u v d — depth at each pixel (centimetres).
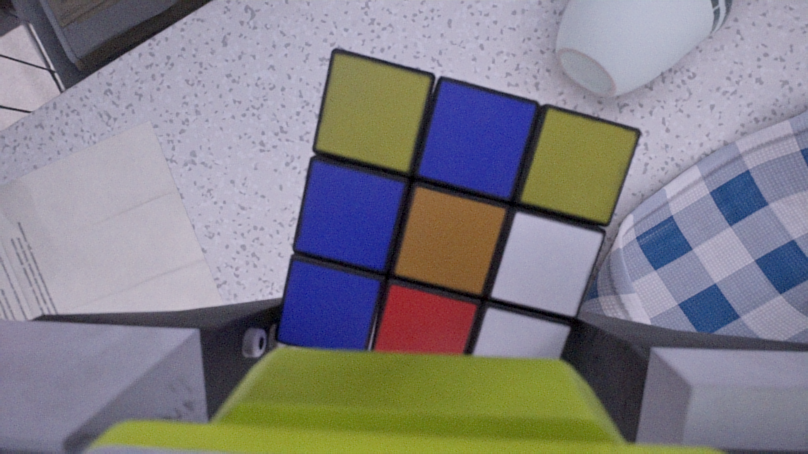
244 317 8.8
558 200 9.4
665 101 21.1
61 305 24.3
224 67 22.4
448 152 9.2
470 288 9.9
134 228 23.5
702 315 21.8
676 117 21.1
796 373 6.0
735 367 6.2
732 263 21.5
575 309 10.0
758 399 5.7
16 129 23.5
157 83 22.7
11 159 23.7
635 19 15.5
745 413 5.7
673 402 6.1
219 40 22.3
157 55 22.6
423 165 9.3
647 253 21.6
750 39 20.5
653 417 6.6
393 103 9.0
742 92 20.8
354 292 9.9
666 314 21.9
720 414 5.8
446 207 9.5
